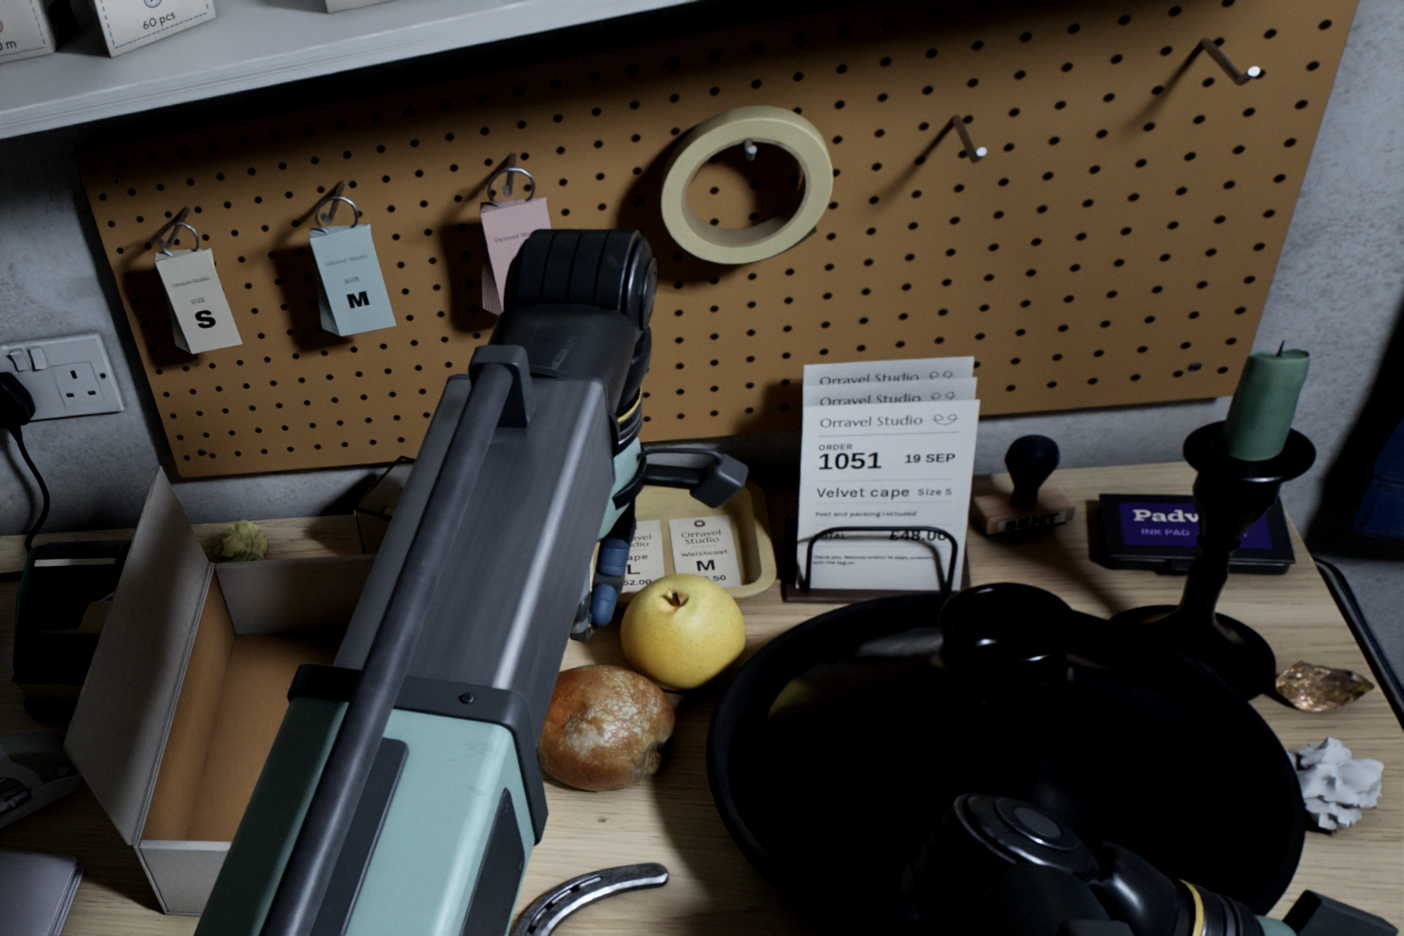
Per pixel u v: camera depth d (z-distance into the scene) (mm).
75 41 877
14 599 1311
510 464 559
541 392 581
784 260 965
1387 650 1080
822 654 884
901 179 904
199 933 458
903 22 838
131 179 1060
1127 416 999
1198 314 915
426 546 497
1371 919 576
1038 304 939
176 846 913
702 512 1104
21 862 1035
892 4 832
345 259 1010
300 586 1107
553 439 560
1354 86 814
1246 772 746
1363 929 577
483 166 975
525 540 530
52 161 1089
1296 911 592
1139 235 889
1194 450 775
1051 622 728
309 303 1096
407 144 979
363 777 448
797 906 785
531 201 941
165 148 1033
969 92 856
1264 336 932
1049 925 545
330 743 490
